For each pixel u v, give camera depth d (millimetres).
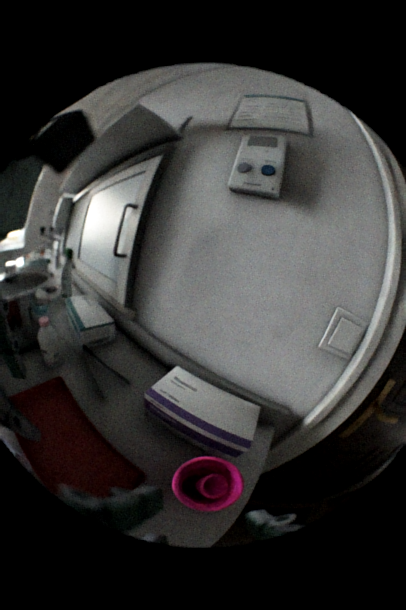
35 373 169
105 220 466
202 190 283
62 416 138
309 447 217
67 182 478
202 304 328
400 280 101
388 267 119
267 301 262
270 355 272
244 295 282
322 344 215
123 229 406
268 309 264
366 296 165
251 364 294
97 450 122
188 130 255
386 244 117
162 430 216
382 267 134
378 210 106
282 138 146
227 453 170
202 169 271
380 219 110
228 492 83
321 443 212
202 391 253
